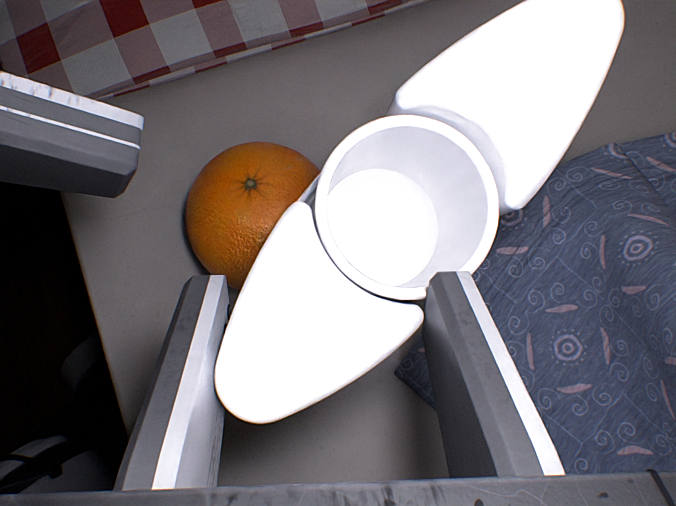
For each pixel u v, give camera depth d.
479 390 0.093
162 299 0.315
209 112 0.334
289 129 0.329
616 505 0.063
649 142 0.309
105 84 0.325
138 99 0.338
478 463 0.089
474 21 0.333
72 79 0.326
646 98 0.318
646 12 0.328
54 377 1.220
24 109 0.105
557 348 0.293
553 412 0.287
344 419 0.298
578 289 0.296
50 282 1.259
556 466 0.079
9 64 0.331
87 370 1.025
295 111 0.330
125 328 0.314
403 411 0.296
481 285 0.301
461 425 0.099
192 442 0.087
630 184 0.293
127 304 0.316
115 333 0.314
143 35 0.319
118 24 0.319
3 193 1.304
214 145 0.330
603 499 0.063
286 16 0.319
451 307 0.112
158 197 0.326
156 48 0.321
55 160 0.110
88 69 0.324
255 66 0.337
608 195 0.291
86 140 0.111
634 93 0.319
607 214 0.284
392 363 0.301
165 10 0.317
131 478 0.076
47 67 0.327
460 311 0.111
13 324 1.247
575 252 0.298
